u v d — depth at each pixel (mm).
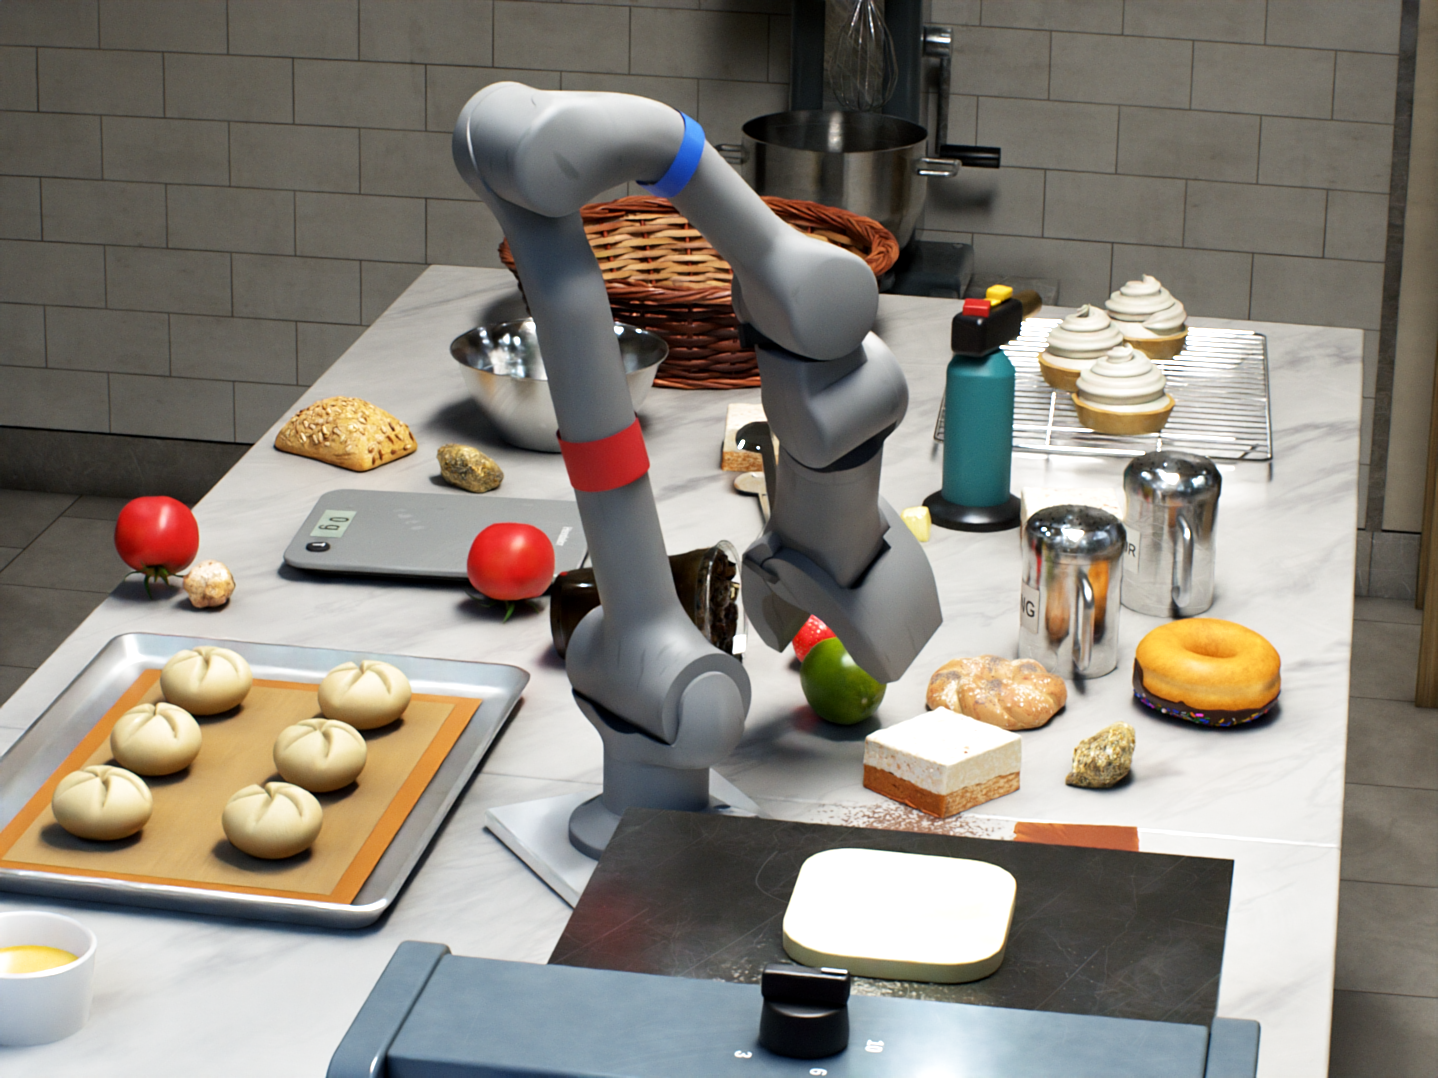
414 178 5308
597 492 2127
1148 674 2461
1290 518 2867
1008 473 2836
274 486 2896
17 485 5588
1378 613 5184
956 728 2351
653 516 2149
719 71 5173
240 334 5438
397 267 5358
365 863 2214
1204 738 2437
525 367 3081
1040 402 3070
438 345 3272
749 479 2921
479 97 2050
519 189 2011
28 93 5375
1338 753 2415
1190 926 1883
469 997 1573
